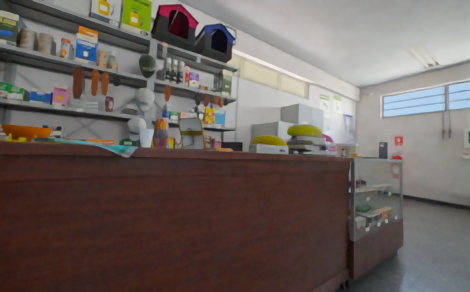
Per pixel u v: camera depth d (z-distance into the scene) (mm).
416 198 4119
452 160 3728
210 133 2774
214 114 2384
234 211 746
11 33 1441
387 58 3625
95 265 500
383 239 1470
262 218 826
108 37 1995
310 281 1002
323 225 1080
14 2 1560
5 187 417
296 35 3059
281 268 884
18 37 1485
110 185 522
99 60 1741
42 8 1619
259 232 815
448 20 2579
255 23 2823
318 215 1055
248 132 3161
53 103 1559
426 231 2320
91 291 495
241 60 3143
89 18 1693
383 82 4771
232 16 2699
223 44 2545
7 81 1659
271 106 3469
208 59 2341
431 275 1433
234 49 2923
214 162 694
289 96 3752
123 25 1856
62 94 1590
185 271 633
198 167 659
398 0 2299
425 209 3363
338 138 4748
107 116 2013
